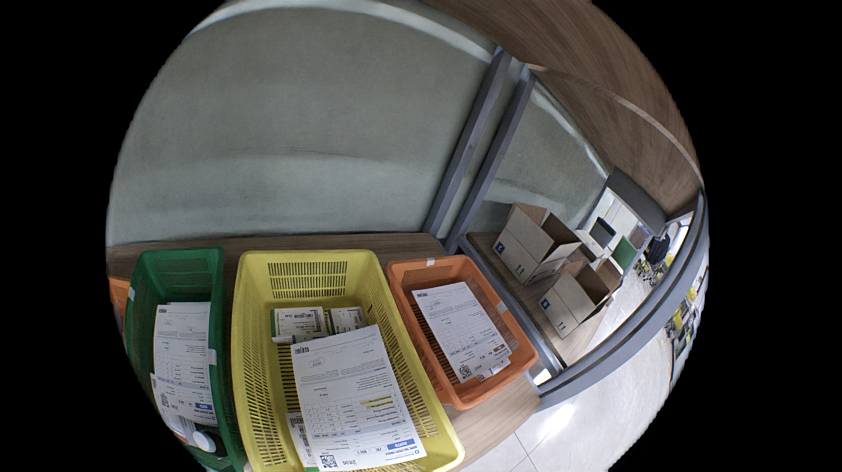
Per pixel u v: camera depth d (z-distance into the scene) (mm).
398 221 753
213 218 441
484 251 785
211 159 347
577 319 495
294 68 317
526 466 305
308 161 490
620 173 806
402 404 229
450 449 185
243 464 93
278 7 174
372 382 252
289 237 538
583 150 926
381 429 204
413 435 197
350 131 485
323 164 514
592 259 1172
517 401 352
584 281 667
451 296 469
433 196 740
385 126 512
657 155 244
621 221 2418
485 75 486
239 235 519
